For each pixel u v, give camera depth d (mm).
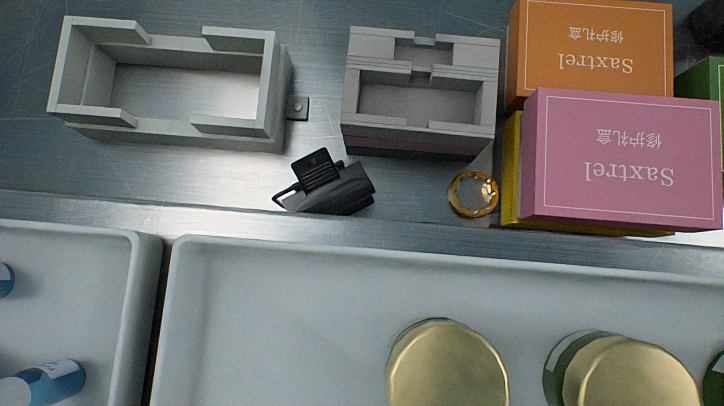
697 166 349
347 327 190
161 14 483
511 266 167
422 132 373
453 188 440
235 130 404
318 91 470
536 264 167
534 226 413
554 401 186
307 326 190
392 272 193
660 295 192
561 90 358
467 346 155
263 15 482
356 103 375
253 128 393
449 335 156
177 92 470
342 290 192
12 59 476
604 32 422
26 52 477
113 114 394
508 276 193
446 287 192
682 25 480
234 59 445
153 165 459
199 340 189
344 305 191
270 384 187
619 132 353
